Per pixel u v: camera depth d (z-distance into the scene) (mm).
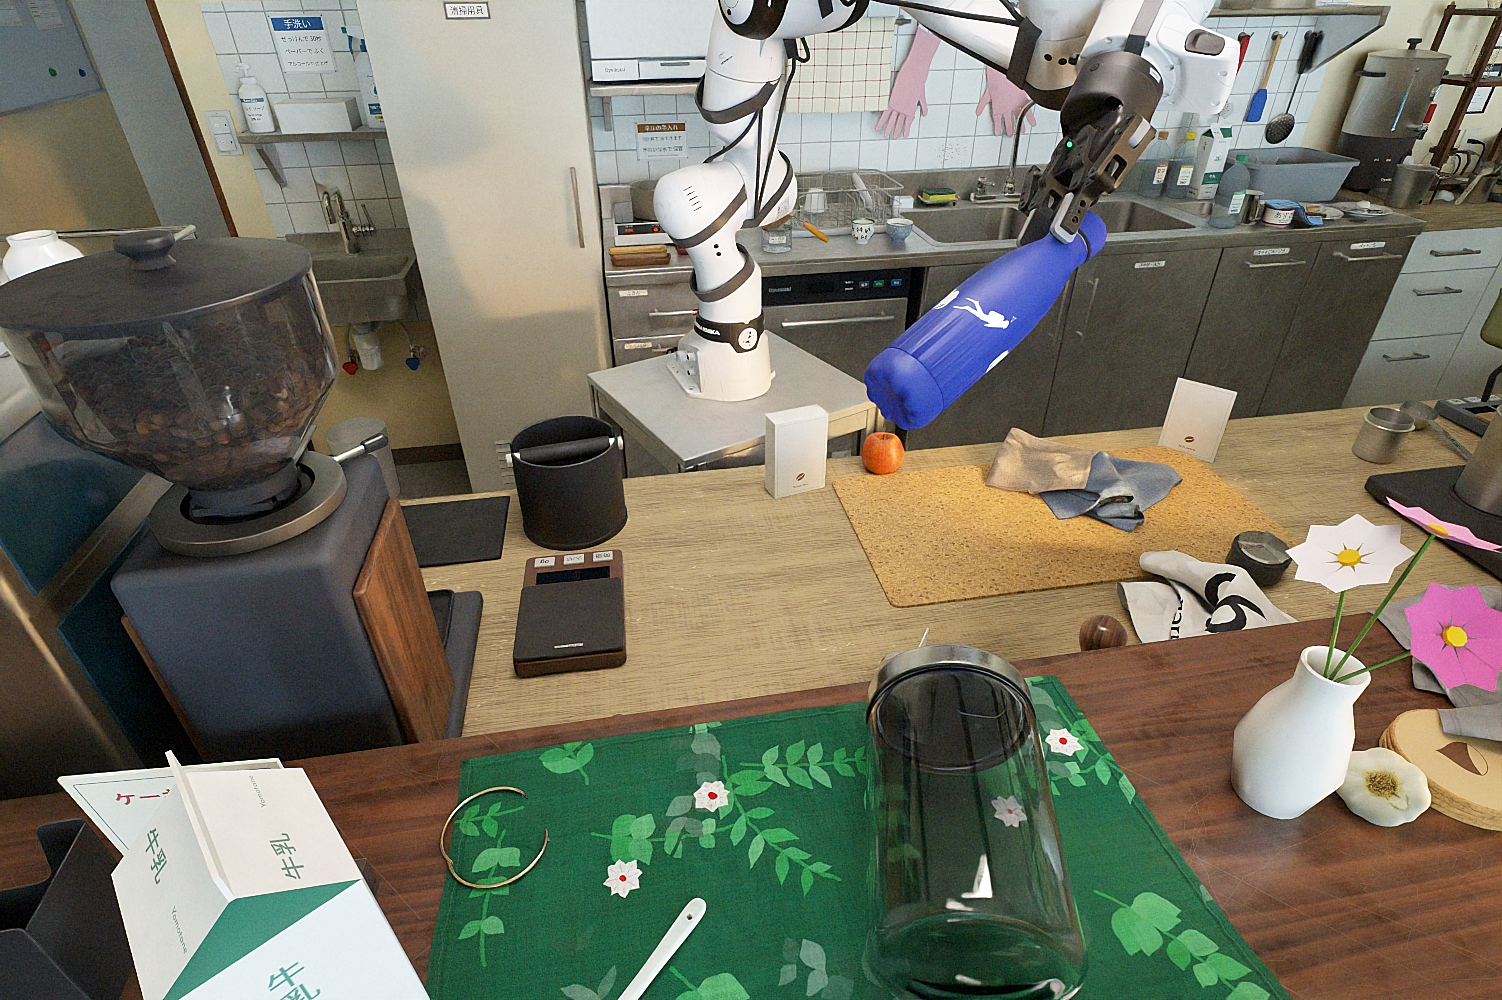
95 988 423
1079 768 561
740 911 477
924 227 2667
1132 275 2405
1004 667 505
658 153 2529
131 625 557
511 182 2018
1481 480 1037
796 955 455
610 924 472
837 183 2657
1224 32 2629
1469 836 516
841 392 1438
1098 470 1161
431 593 918
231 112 2287
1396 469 1201
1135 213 2720
